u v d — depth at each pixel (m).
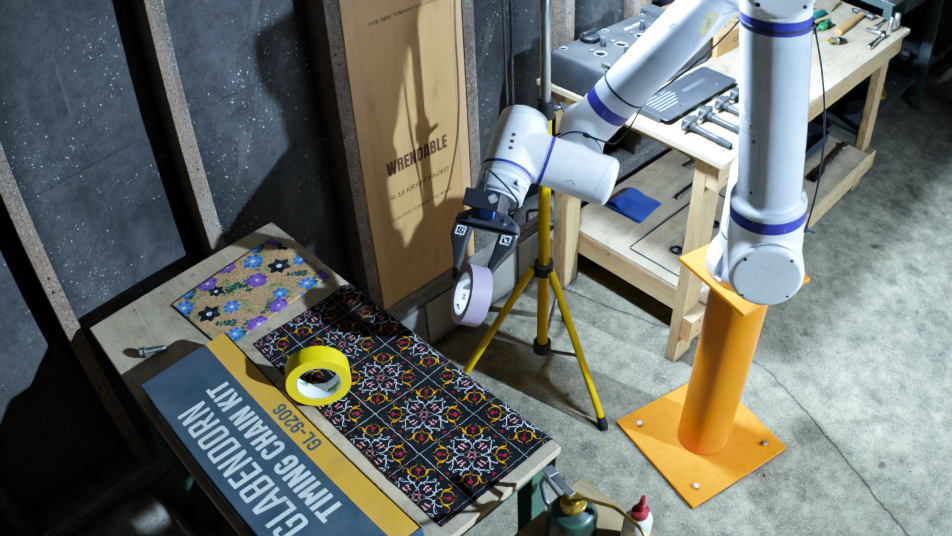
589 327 2.633
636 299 2.725
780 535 2.006
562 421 2.346
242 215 1.892
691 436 2.184
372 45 1.810
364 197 2.047
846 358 2.479
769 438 2.243
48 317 1.597
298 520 1.143
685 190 2.801
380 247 2.186
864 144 3.023
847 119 3.267
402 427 1.346
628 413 2.358
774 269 1.482
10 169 1.289
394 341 1.495
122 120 1.521
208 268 1.679
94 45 1.381
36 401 1.664
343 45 1.749
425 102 2.033
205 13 1.538
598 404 2.274
